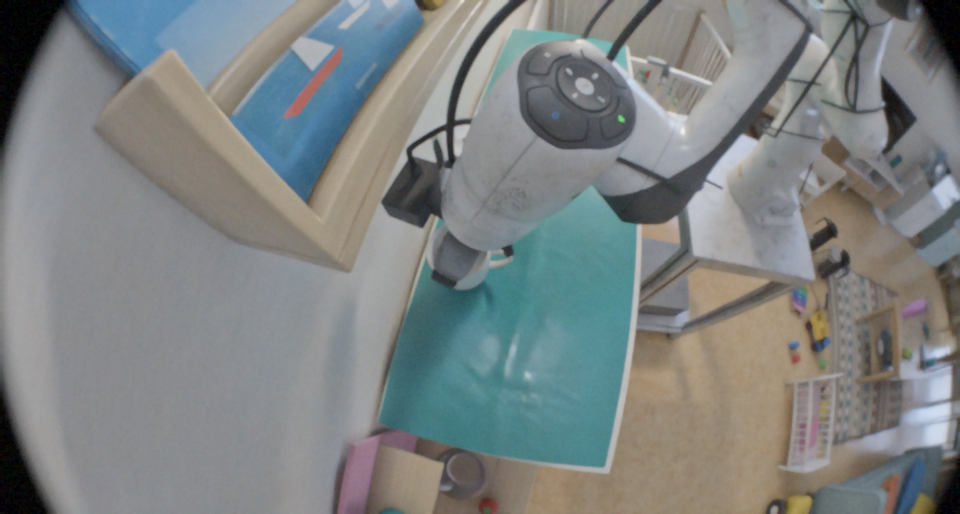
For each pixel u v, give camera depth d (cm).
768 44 11.3
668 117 20.4
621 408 43.1
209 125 5.8
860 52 11.4
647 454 104.0
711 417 106.0
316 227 12.4
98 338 6.6
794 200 44.8
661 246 108.4
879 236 126.9
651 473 100.8
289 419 25.3
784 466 86.7
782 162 38.8
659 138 19.8
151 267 10.5
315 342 29.4
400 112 17.1
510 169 16.3
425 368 47.0
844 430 85.4
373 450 41.8
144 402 9.4
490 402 44.6
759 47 12.1
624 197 23.1
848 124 21.0
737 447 98.9
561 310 49.1
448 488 51.8
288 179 14.4
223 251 16.4
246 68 6.4
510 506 59.5
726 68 16.7
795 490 82.1
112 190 6.9
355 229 15.6
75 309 5.0
